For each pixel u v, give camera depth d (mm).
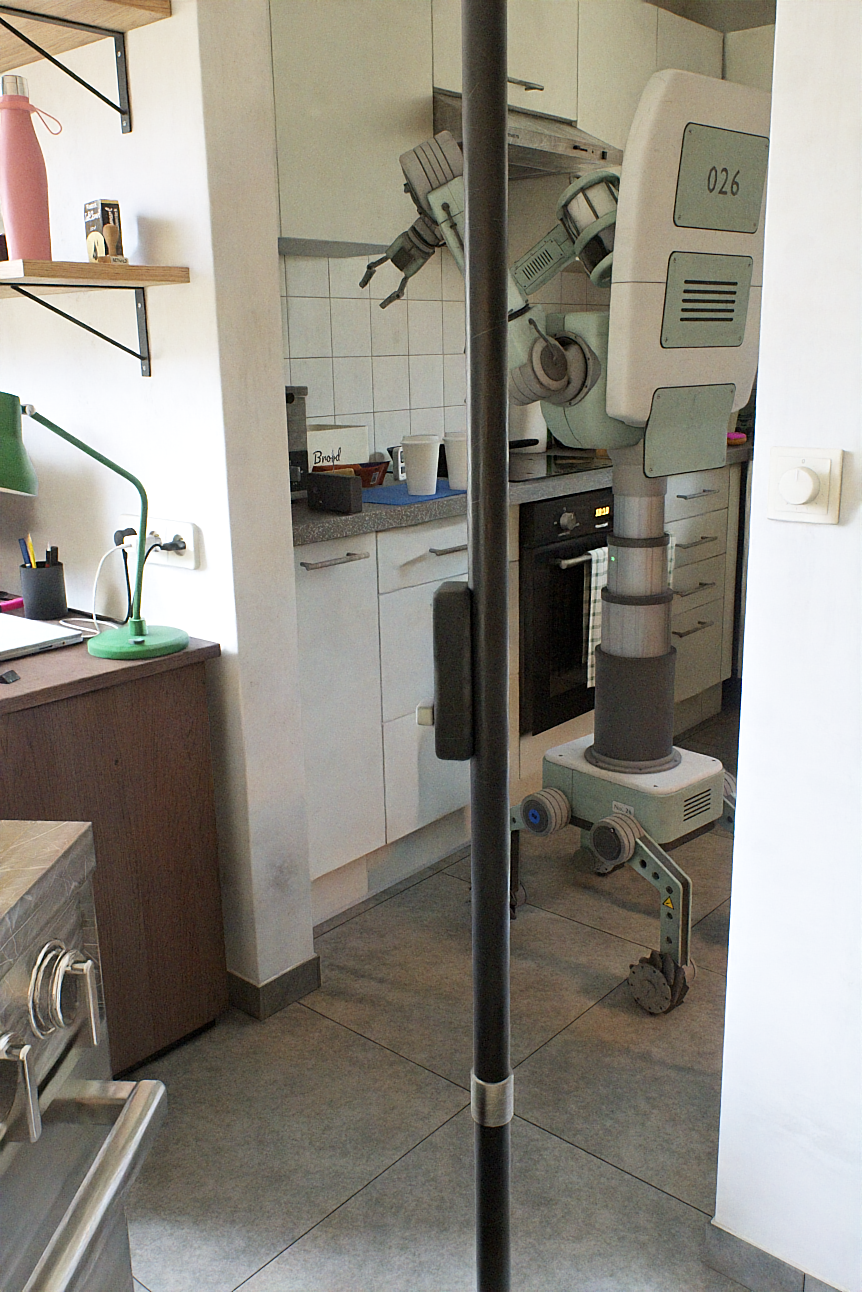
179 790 1964
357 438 2776
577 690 2979
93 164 1968
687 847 2853
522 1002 2194
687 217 1918
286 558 2030
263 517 1976
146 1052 1995
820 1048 1382
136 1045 1976
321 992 2242
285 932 2173
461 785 2726
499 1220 724
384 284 3085
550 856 2819
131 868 1911
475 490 610
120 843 1886
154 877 1951
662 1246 1595
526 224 3263
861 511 1218
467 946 2403
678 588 3401
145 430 2025
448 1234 1624
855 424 1203
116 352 2035
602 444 2075
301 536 2157
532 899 2602
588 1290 1523
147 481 2052
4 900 684
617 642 2231
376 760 2478
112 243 1814
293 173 2379
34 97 2042
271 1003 2160
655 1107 1885
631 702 2236
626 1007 2171
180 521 2003
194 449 1944
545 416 2102
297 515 2268
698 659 3570
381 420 3155
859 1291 1415
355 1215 1663
